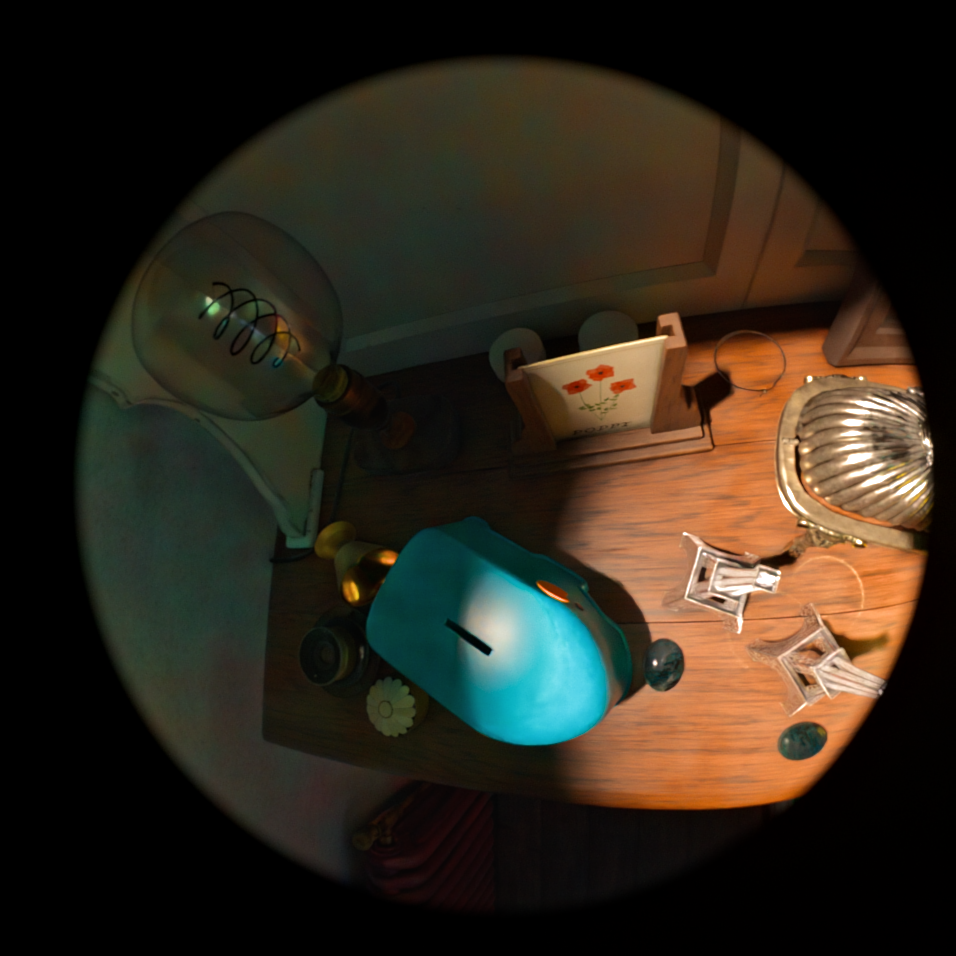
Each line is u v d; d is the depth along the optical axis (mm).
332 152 192
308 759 643
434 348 377
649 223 245
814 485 209
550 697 197
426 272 291
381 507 378
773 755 229
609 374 228
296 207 226
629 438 302
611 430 311
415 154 199
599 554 303
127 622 392
